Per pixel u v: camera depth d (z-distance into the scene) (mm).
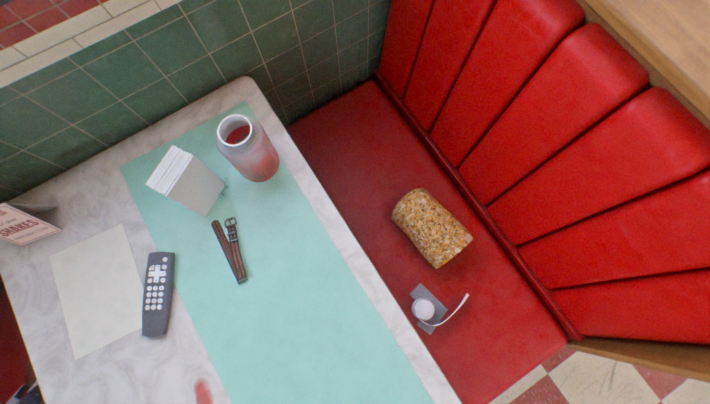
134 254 753
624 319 766
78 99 684
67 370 693
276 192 785
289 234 759
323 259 743
